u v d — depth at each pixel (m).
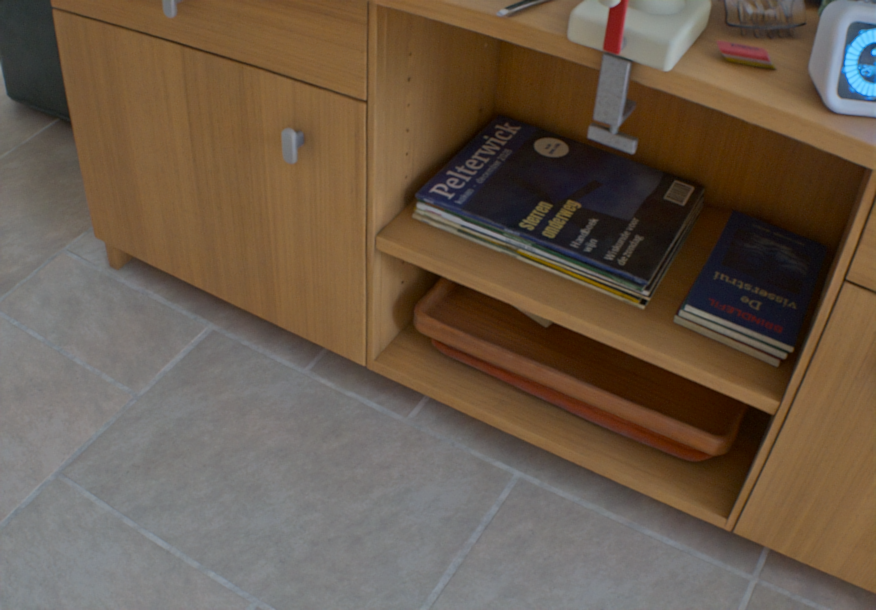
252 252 1.220
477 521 1.153
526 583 1.089
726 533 1.147
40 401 1.256
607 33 0.703
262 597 1.059
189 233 1.269
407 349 1.239
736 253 1.050
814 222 1.099
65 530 1.105
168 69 1.099
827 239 1.102
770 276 1.024
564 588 1.085
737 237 1.073
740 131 1.085
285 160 1.049
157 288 1.437
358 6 0.903
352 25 0.921
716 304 0.984
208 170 1.170
